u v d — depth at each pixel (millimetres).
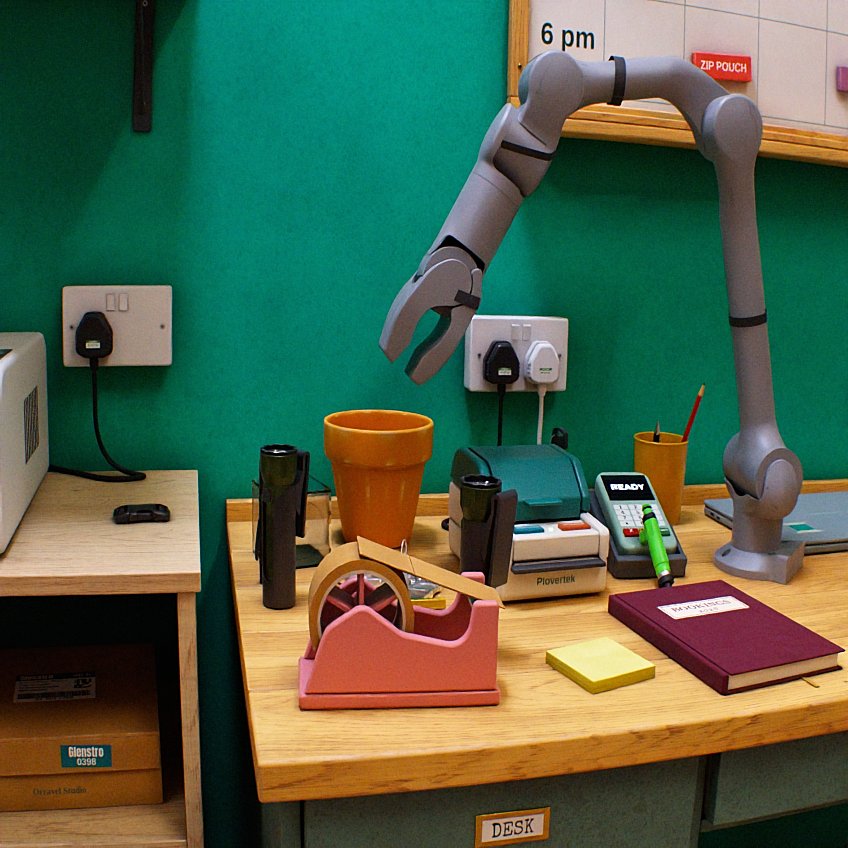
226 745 1430
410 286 1134
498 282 1425
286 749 782
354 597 897
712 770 902
